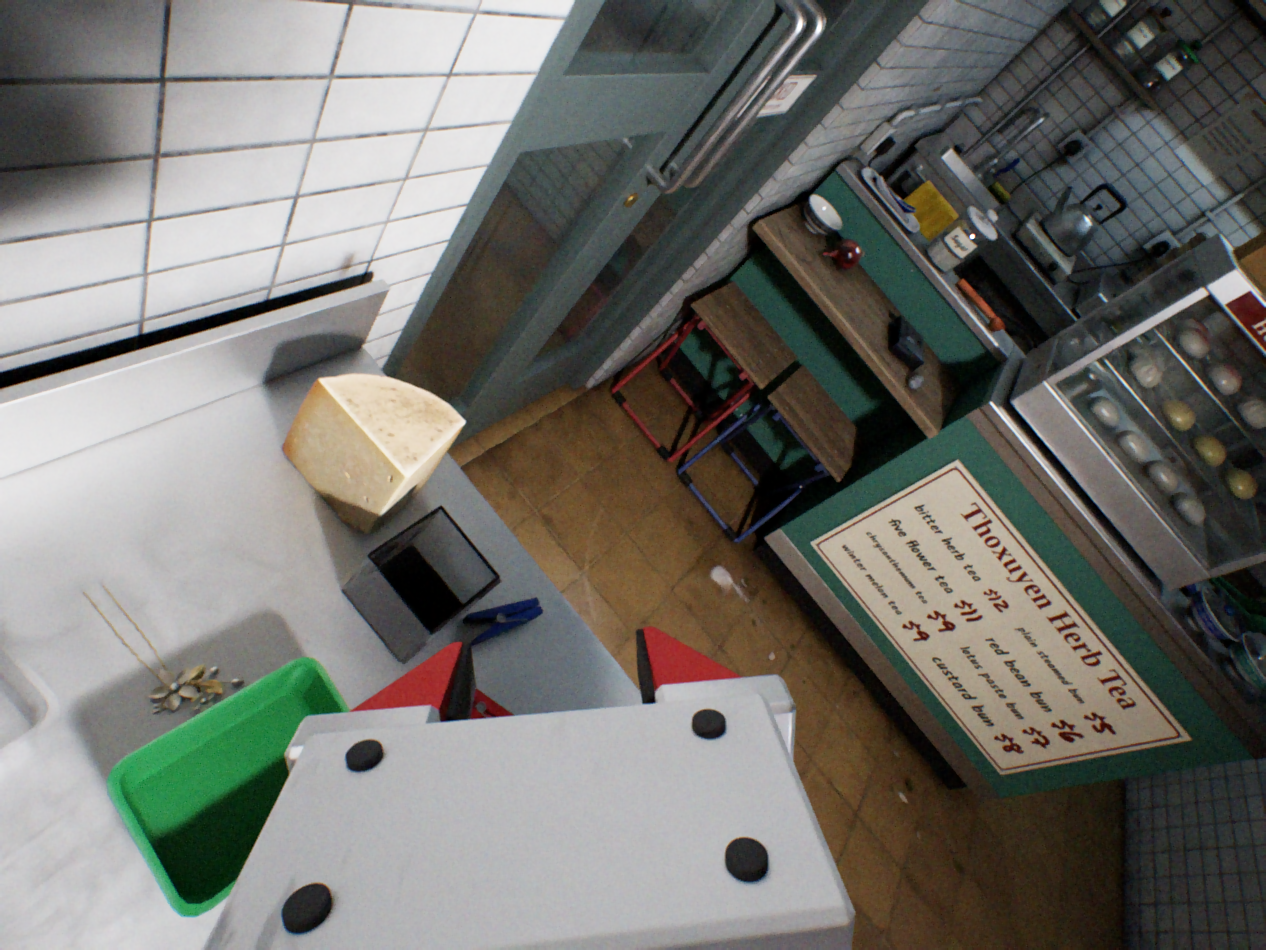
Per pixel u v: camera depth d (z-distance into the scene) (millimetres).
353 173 513
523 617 629
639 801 107
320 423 542
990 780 1996
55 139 338
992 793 2008
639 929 87
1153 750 1691
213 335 511
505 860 97
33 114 321
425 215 633
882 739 2089
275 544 550
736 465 2349
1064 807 2442
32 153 336
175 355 490
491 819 104
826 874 94
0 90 304
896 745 2111
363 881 95
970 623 1815
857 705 2101
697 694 144
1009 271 2551
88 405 469
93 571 473
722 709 126
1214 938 2090
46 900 387
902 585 1882
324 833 103
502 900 92
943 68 1774
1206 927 2129
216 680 478
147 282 459
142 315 482
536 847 99
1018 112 2661
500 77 540
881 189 1790
